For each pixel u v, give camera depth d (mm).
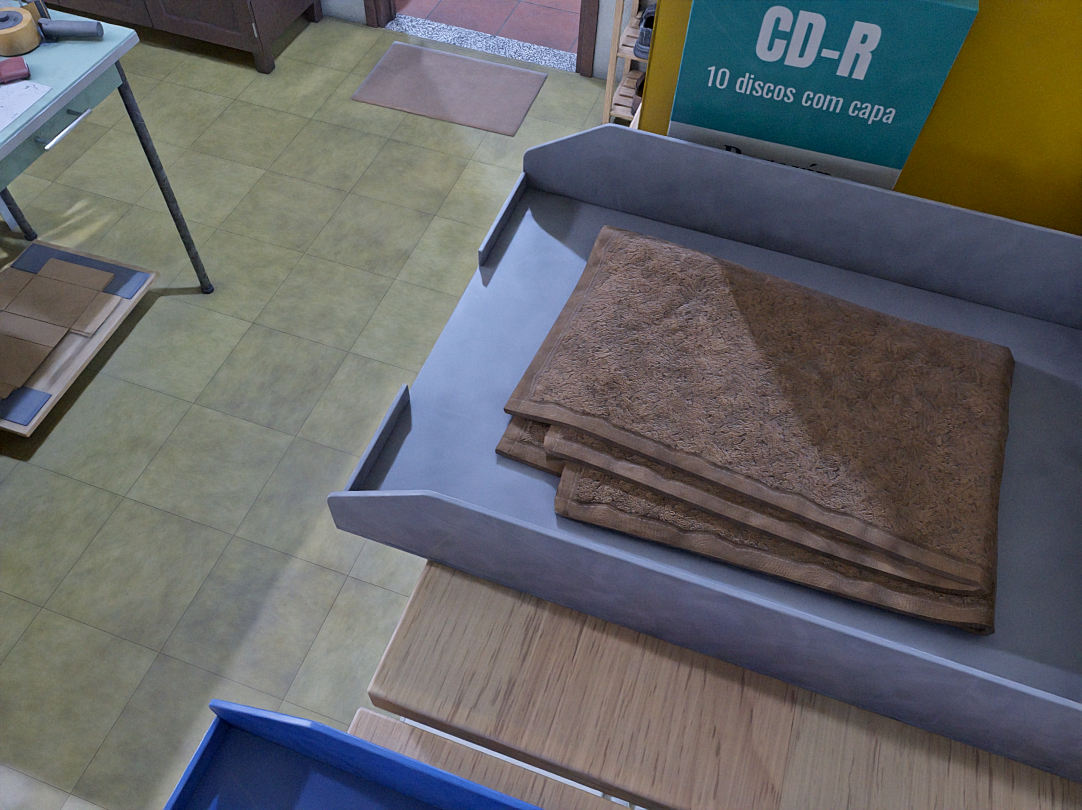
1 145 1564
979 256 448
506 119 2925
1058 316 461
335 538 1965
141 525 1967
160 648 1798
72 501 1997
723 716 337
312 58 3106
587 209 507
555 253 484
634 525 375
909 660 295
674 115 467
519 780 321
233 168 2726
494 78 3067
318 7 3216
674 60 503
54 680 1751
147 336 2302
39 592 1862
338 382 2233
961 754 332
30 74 1679
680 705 339
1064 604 367
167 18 2947
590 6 2881
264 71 3031
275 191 2668
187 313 2356
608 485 384
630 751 328
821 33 407
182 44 3129
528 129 2903
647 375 413
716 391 409
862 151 450
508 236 491
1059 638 358
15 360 2110
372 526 364
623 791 322
